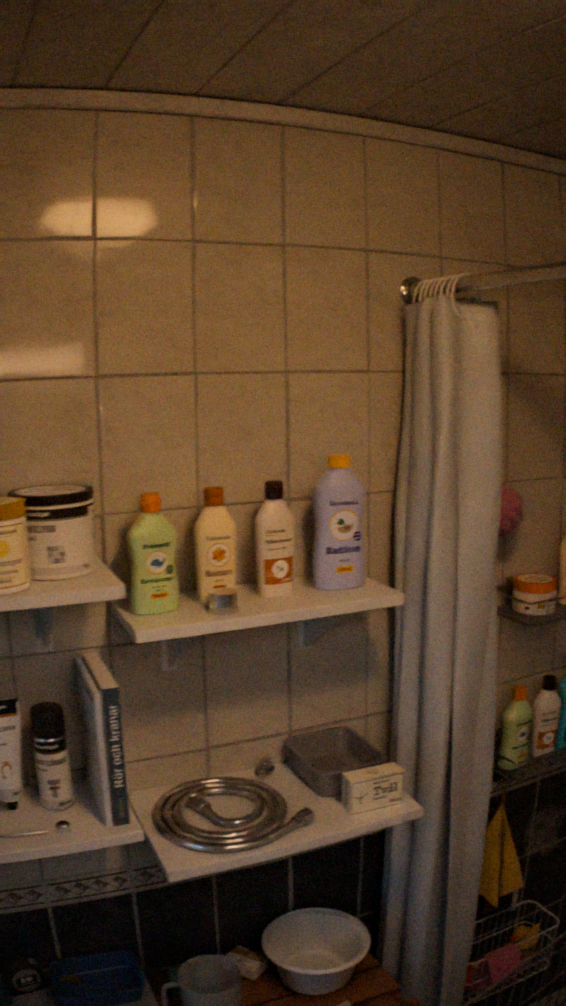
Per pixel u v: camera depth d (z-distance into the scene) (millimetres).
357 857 1458
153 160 1122
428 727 1277
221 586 1152
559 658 1594
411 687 1318
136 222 1127
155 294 1155
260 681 1316
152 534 1095
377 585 1250
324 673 1363
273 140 1191
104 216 1106
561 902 1757
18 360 1089
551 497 1519
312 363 1272
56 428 1126
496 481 1229
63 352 1114
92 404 1142
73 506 1021
